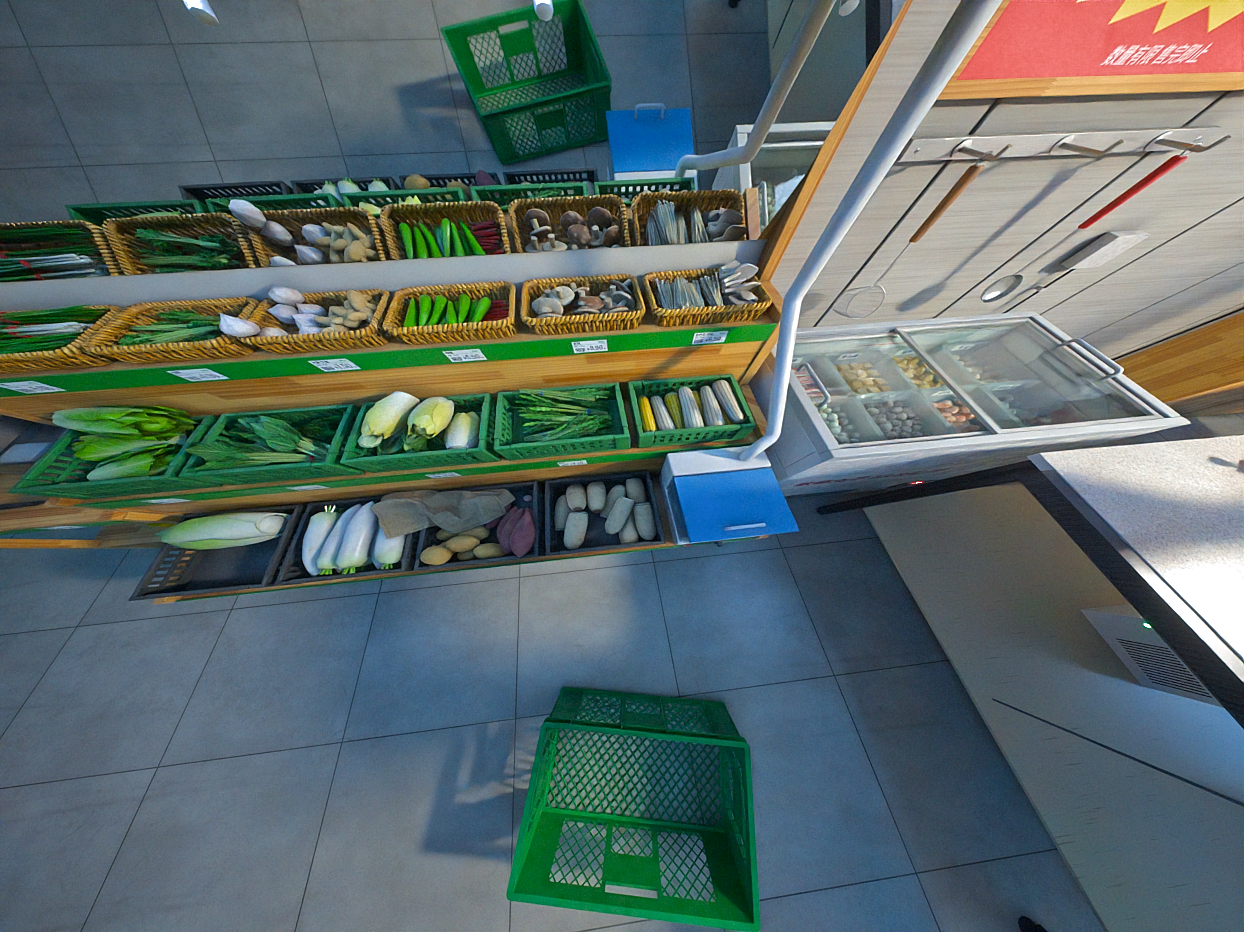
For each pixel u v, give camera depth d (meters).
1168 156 0.548
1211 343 1.110
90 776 0.944
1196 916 0.667
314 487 0.737
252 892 0.825
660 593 1.210
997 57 0.393
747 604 1.189
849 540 1.317
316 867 0.848
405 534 0.815
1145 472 0.590
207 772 0.947
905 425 0.824
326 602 1.197
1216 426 1.629
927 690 1.048
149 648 1.118
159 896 0.822
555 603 1.192
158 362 0.572
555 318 0.561
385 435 0.661
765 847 0.864
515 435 0.773
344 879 0.837
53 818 0.898
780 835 0.876
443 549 0.778
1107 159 0.543
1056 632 0.947
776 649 1.111
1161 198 0.626
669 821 0.888
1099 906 0.674
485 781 0.935
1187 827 0.735
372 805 0.910
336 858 0.856
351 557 0.751
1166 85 0.438
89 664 1.094
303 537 0.826
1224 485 0.575
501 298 0.657
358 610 1.182
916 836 0.874
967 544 1.089
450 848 0.865
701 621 1.159
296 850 0.864
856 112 0.445
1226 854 0.712
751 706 1.027
